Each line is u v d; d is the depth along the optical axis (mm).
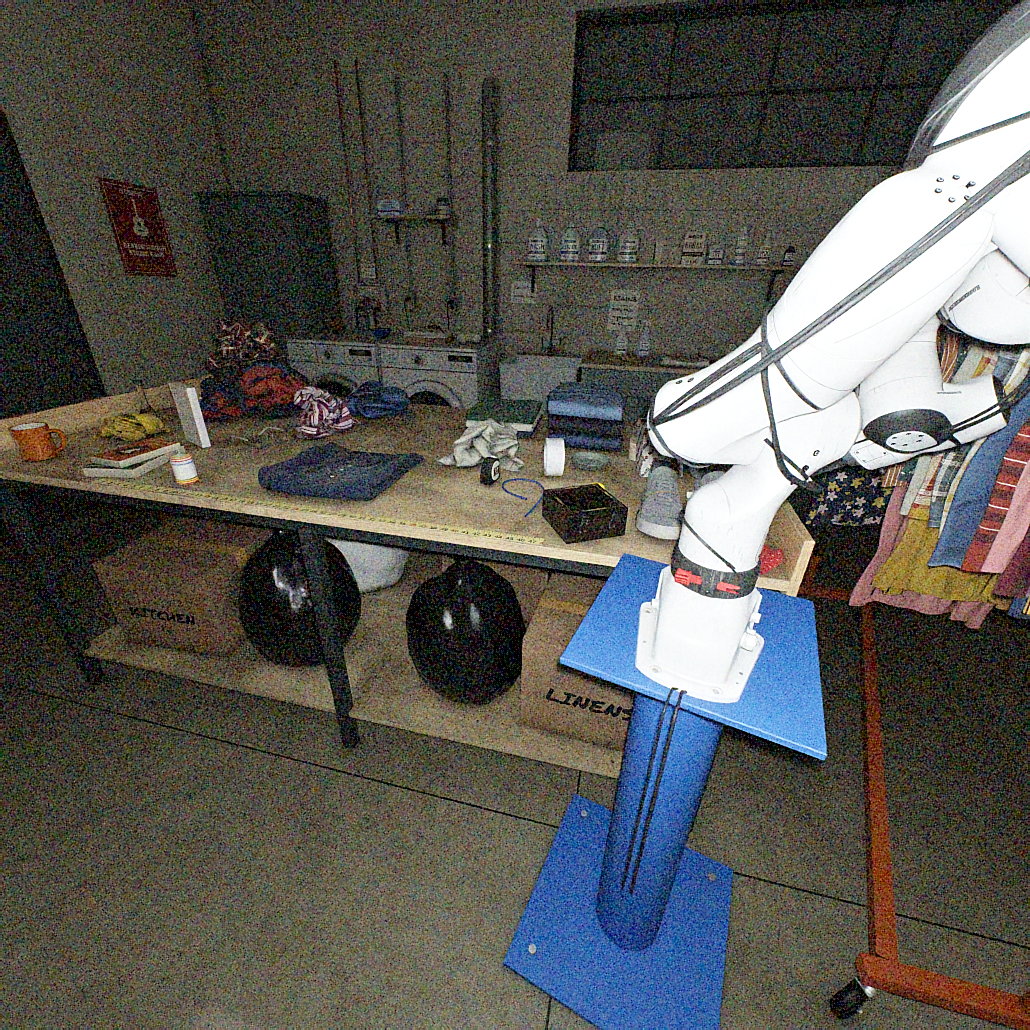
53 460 1396
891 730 1667
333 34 3198
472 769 1499
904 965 957
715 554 636
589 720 1369
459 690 1441
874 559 1332
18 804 1367
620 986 1035
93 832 1304
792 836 1338
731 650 623
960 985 931
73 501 2979
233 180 3764
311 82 3349
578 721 1385
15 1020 974
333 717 1662
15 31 2448
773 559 950
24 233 2579
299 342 3308
